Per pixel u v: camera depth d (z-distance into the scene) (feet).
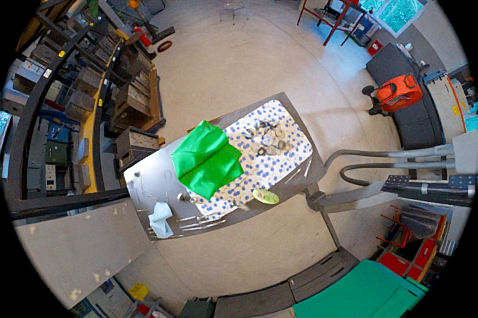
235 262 2.300
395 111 2.299
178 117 3.268
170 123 3.245
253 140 1.024
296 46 3.788
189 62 3.759
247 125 1.053
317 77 3.397
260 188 0.939
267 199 0.752
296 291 1.309
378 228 1.922
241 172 0.942
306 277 1.656
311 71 3.459
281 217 2.581
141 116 2.399
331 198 1.942
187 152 0.889
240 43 3.868
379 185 1.087
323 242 2.247
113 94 2.313
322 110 3.124
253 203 0.927
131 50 3.360
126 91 1.930
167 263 2.235
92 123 1.385
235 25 4.285
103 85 1.715
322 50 3.769
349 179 2.051
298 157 0.975
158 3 5.605
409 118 1.745
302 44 3.833
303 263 2.118
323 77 3.398
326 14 2.586
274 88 3.322
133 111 2.068
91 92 1.461
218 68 3.584
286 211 2.608
